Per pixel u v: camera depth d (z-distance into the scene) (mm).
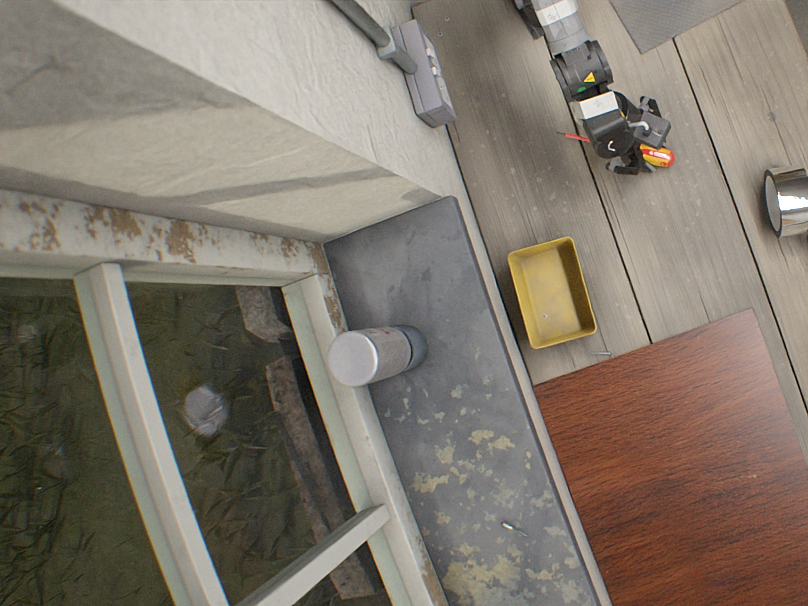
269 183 657
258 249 791
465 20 1189
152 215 599
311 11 663
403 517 929
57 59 319
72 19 296
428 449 966
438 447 967
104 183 492
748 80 1183
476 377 973
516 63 1184
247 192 655
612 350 1156
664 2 1189
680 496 1139
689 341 1154
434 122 1043
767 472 1141
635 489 1139
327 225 902
